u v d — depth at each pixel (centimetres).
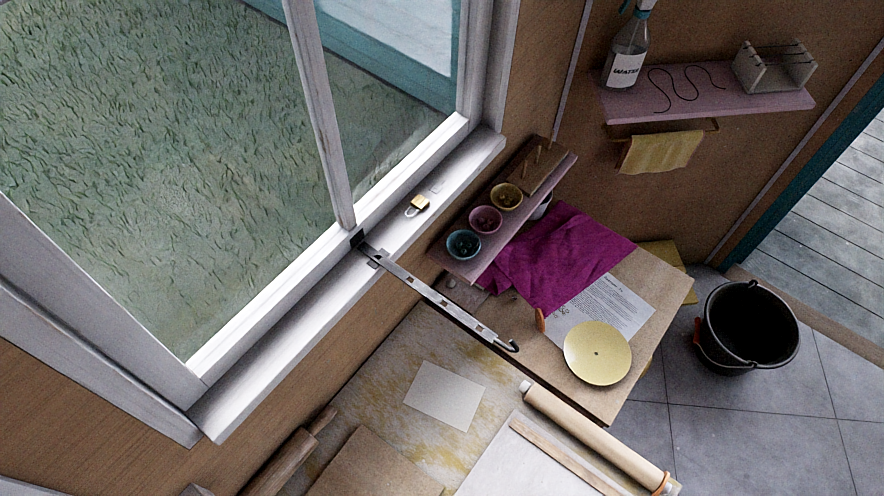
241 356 82.8
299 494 105.6
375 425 113.1
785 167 172.2
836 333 207.2
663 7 117.1
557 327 126.0
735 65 128.4
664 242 200.5
